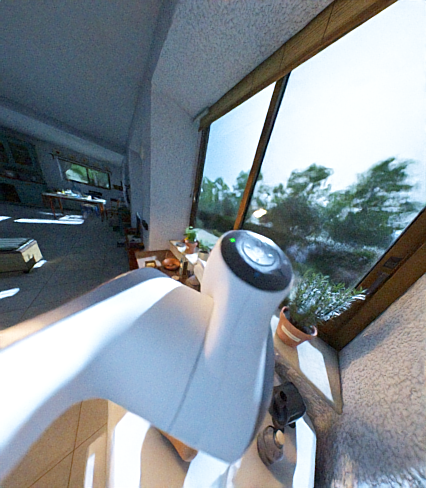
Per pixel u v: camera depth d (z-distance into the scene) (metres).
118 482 0.201
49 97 1.454
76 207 4.510
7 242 1.344
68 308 0.064
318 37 0.412
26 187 3.635
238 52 0.530
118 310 0.074
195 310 0.093
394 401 0.232
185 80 0.705
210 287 0.115
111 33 0.699
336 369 0.411
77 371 0.057
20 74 1.195
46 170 3.978
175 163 1.046
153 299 0.089
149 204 1.074
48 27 0.745
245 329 0.072
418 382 0.216
